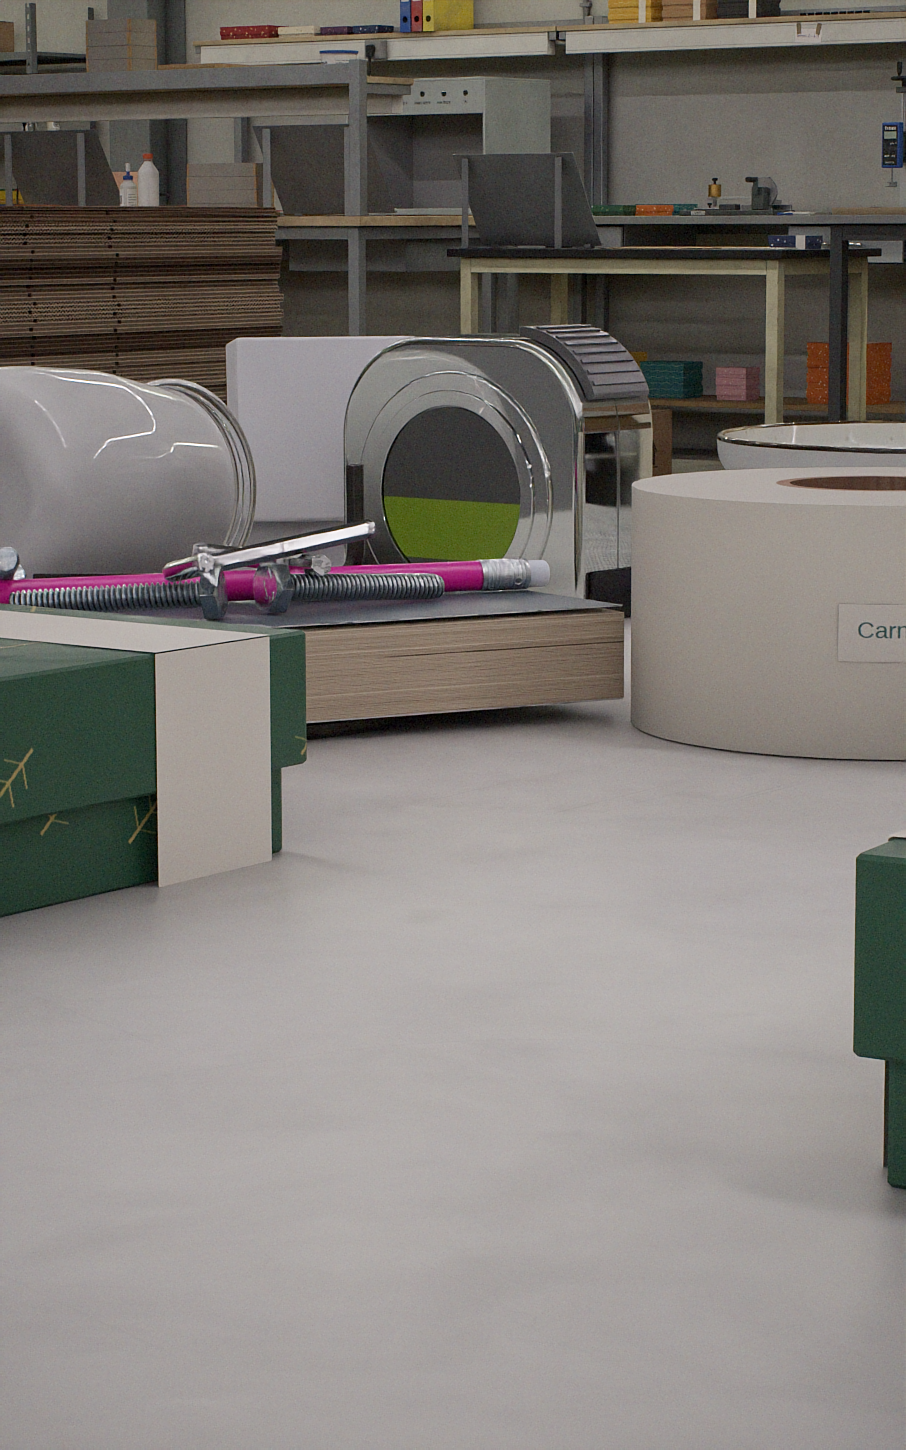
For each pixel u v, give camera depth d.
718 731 0.723
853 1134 0.421
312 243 10.860
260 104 10.752
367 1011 0.487
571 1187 0.398
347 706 0.738
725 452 1.415
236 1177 0.402
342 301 14.129
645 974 0.510
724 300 13.065
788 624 0.710
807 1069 0.453
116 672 0.565
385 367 0.983
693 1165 0.407
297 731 0.605
